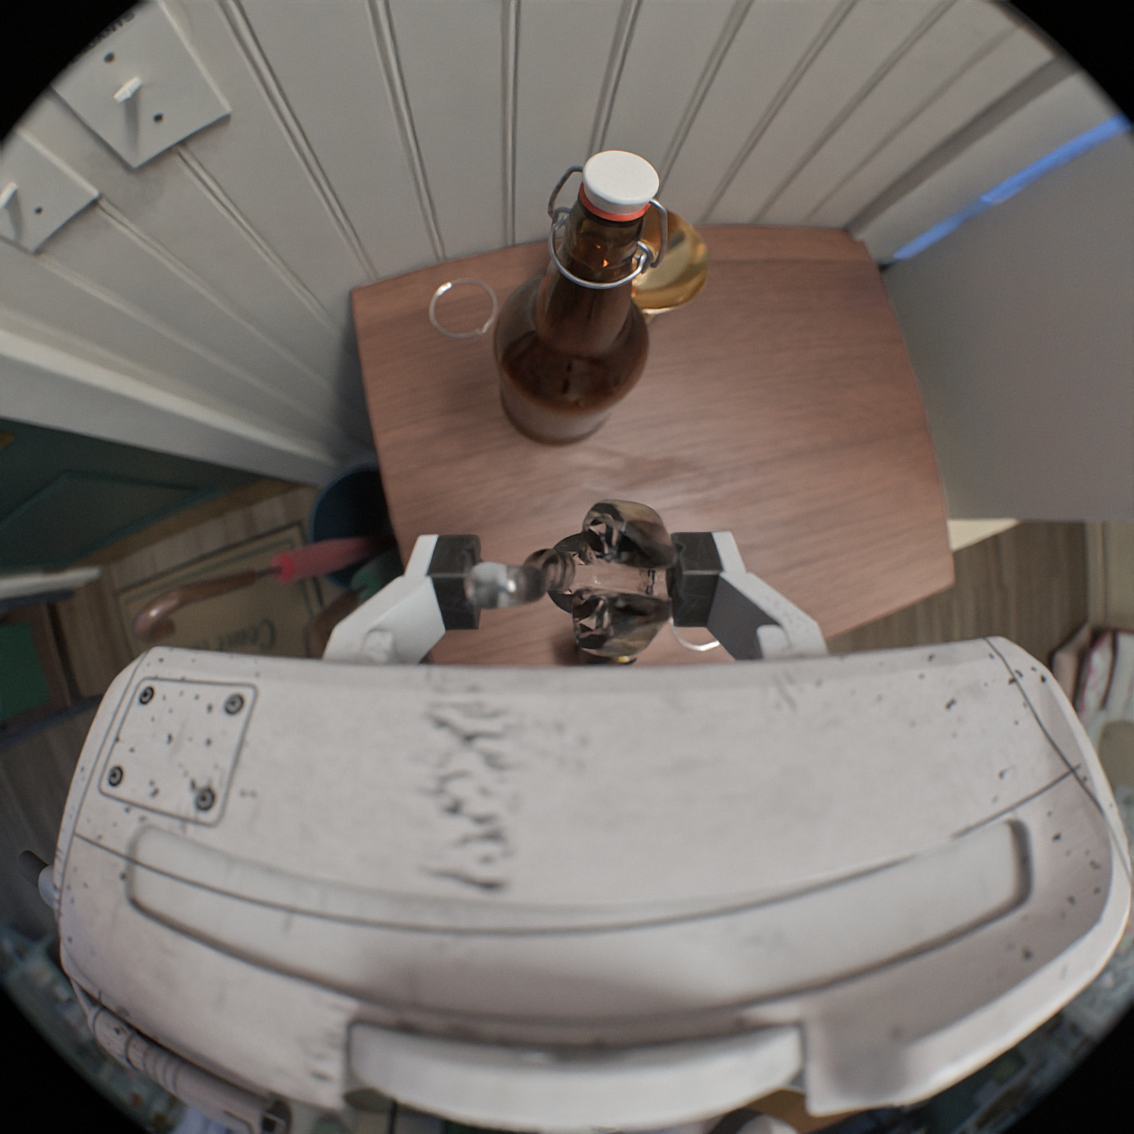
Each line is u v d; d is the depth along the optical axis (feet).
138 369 1.125
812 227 1.422
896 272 1.656
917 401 1.497
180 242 0.725
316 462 3.051
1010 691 0.217
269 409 2.003
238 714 0.225
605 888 0.170
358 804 0.195
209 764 0.200
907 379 1.488
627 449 1.394
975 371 1.447
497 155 0.886
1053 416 1.126
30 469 1.215
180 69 0.283
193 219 0.680
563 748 0.219
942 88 0.550
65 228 0.431
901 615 4.656
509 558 1.379
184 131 0.423
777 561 1.465
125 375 1.106
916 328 1.689
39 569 2.561
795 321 1.427
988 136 0.633
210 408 1.697
